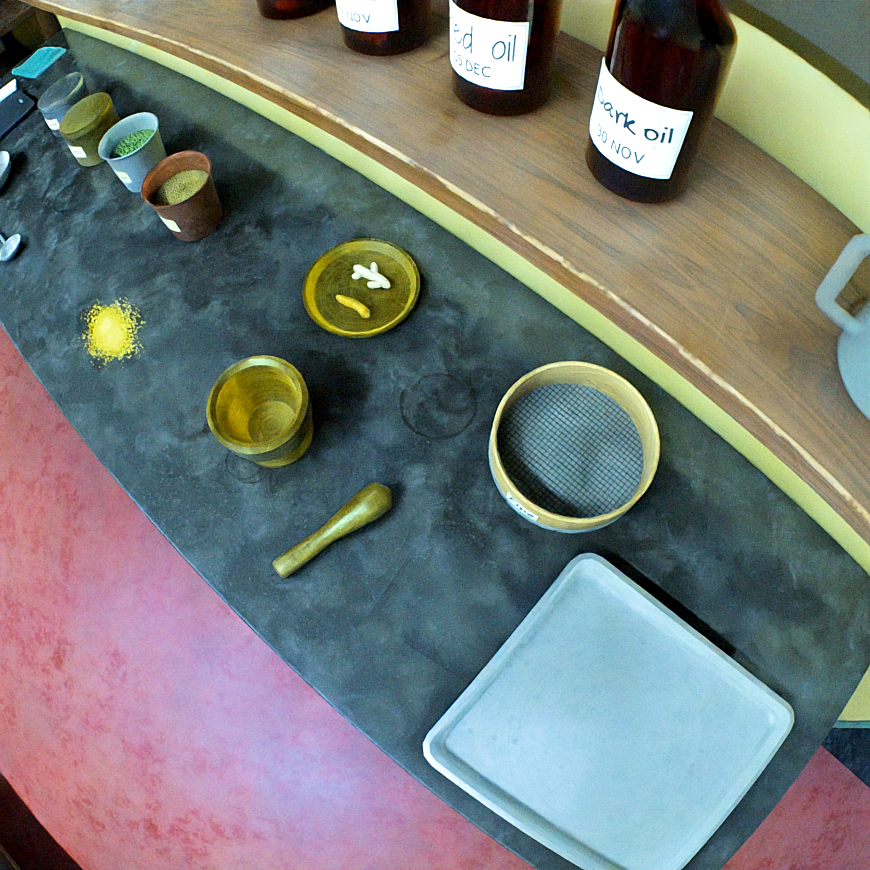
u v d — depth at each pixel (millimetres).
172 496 775
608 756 669
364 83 432
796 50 307
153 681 1507
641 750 669
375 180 915
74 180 955
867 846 1246
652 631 712
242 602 734
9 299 882
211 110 986
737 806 637
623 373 811
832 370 354
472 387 809
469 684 701
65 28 1185
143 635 1544
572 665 704
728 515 752
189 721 1476
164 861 1343
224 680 1510
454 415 798
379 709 695
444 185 401
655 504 758
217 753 1451
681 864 593
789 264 378
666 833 633
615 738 675
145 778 1423
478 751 677
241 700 1494
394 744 682
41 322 863
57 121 950
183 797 1410
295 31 461
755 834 1327
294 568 728
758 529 745
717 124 419
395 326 837
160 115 992
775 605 715
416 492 770
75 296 874
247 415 771
